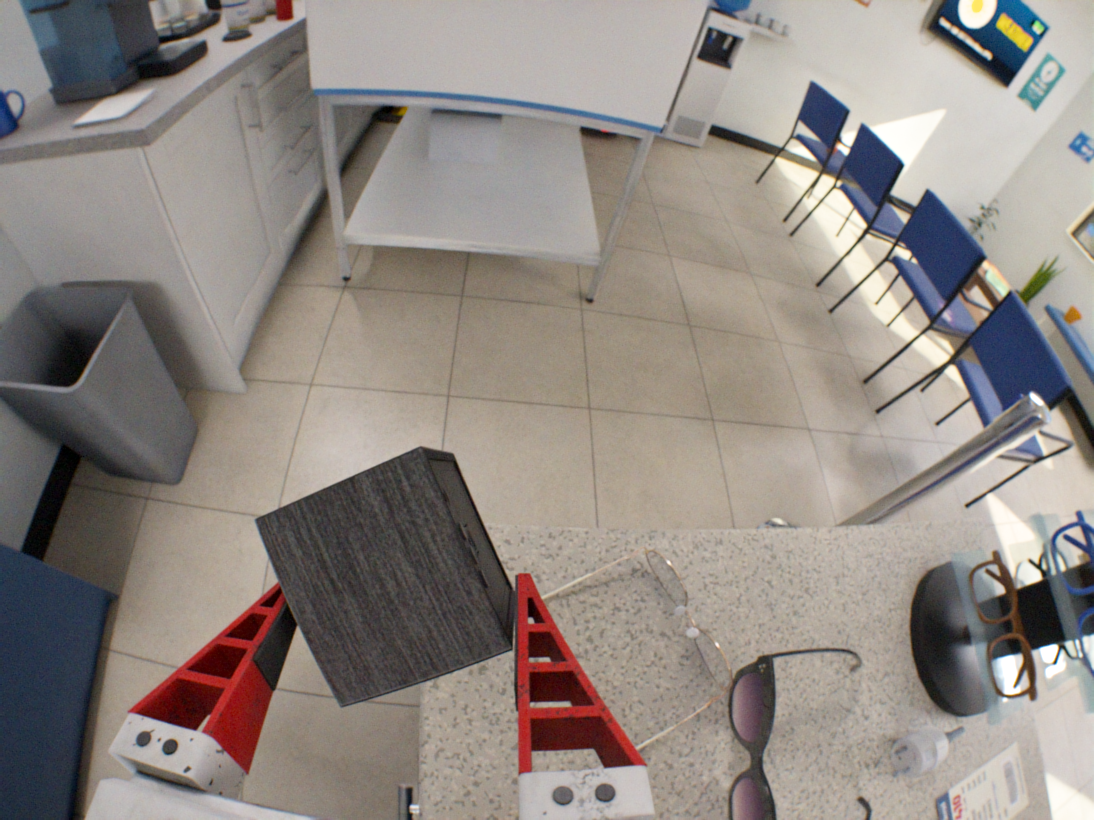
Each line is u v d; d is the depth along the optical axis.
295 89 1.249
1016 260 3.144
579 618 0.324
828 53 2.532
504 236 1.613
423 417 1.431
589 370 1.656
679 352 1.796
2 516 0.747
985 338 1.320
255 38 0.909
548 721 0.101
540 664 0.117
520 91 1.101
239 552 1.088
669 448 1.548
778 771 0.278
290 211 1.481
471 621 0.128
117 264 0.842
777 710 0.306
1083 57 1.937
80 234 0.745
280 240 1.434
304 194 1.575
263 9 0.981
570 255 1.636
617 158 2.617
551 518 1.340
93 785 0.648
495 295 1.766
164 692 0.089
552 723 0.102
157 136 0.637
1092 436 2.421
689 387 1.710
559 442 1.479
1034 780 0.278
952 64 2.362
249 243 1.223
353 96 1.072
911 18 2.157
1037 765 0.287
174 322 1.038
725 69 2.464
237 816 0.064
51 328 0.824
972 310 2.555
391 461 0.131
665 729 0.289
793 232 2.543
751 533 0.388
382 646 0.125
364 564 0.128
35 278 0.814
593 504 1.389
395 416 1.413
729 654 0.326
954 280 1.452
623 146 2.740
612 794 0.080
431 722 0.266
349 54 0.954
